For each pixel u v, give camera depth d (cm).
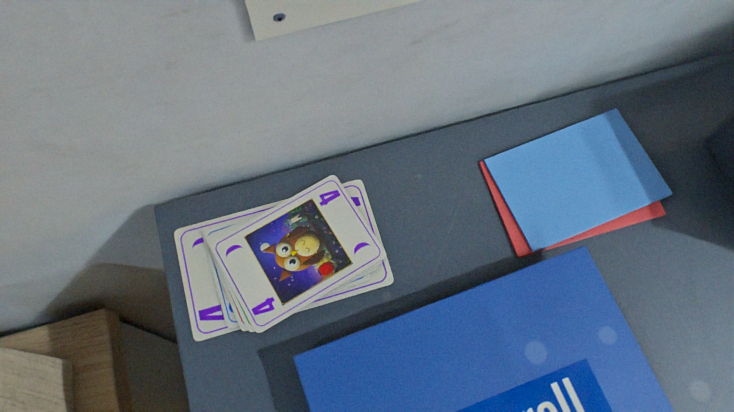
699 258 35.4
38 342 50.3
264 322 33.5
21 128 27.3
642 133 38.4
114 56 24.7
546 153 37.4
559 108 39.1
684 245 35.7
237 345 33.5
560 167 37.1
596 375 30.5
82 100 26.8
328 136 37.2
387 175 37.3
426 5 27.8
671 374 32.9
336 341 31.2
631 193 36.4
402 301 34.4
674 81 39.9
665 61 41.9
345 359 30.8
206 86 28.6
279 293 34.2
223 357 33.2
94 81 25.8
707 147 38.1
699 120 38.8
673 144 38.2
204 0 23.3
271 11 24.3
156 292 56.7
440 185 37.1
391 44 29.9
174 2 22.9
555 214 35.9
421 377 30.5
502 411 29.9
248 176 39.2
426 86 35.0
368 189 37.0
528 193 36.4
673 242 35.7
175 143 32.6
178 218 36.3
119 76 26.0
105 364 49.6
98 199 35.9
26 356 42.7
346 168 37.5
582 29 34.2
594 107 39.2
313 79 30.8
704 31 39.3
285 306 33.9
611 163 37.2
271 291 34.2
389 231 36.0
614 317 31.6
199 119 31.1
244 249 35.1
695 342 33.5
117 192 35.8
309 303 34.0
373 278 34.8
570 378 30.5
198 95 29.1
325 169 37.5
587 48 36.6
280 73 29.4
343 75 31.3
